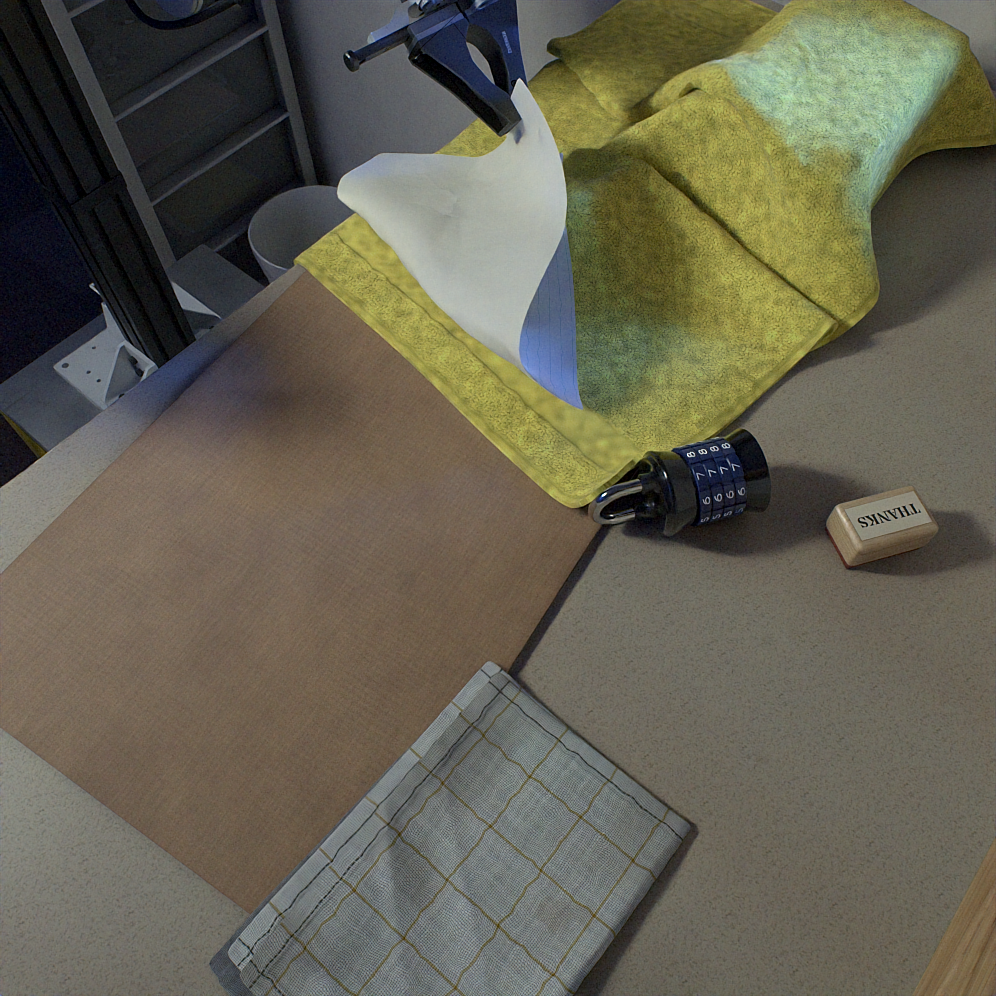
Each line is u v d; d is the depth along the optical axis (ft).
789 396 2.013
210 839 1.517
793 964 1.424
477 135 2.475
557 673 1.679
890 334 2.105
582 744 1.597
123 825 1.545
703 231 2.151
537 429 1.939
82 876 1.503
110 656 1.690
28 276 6.319
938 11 2.695
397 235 2.146
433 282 2.056
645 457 1.767
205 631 1.715
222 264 4.202
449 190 2.272
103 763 1.586
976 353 2.073
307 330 2.111
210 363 2.080
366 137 5.147
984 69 2.720
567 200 2.082
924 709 1.637
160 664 1.681
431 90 4.487
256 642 1.702
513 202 2.147
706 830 1.531
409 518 1.841
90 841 1.532
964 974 0.387
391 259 2.211
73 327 6.065
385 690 1.650
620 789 1.555
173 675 1.670
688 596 1.759
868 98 2.076
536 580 1.764
